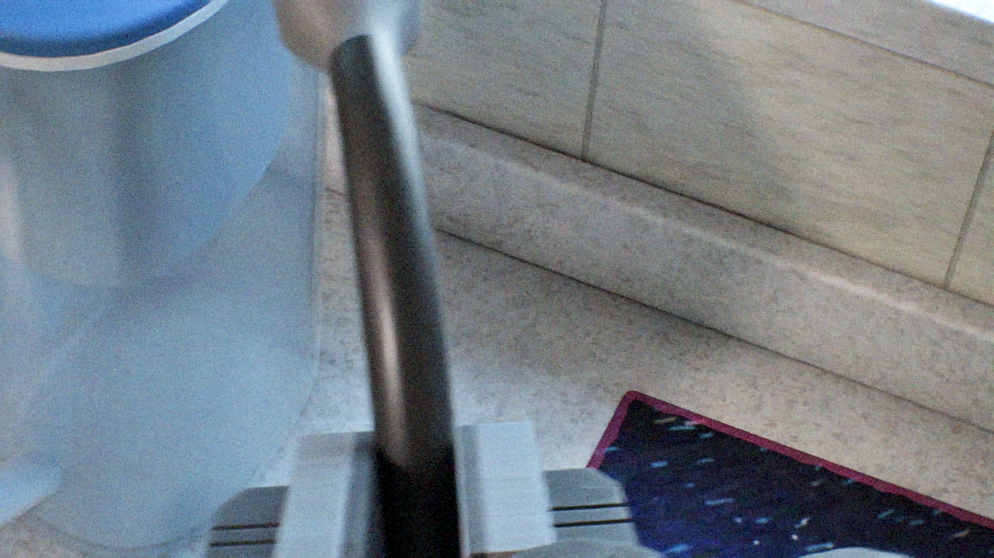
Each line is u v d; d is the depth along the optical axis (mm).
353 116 178
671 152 740
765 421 737
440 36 749
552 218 761
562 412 733
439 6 739
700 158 736
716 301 754
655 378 748
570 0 710
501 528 147
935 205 703
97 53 495
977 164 682
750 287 741
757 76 698
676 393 744
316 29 188
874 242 727
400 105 178
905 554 696
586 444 724
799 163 717
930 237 714
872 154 699
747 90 704
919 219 710
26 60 493
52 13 494
